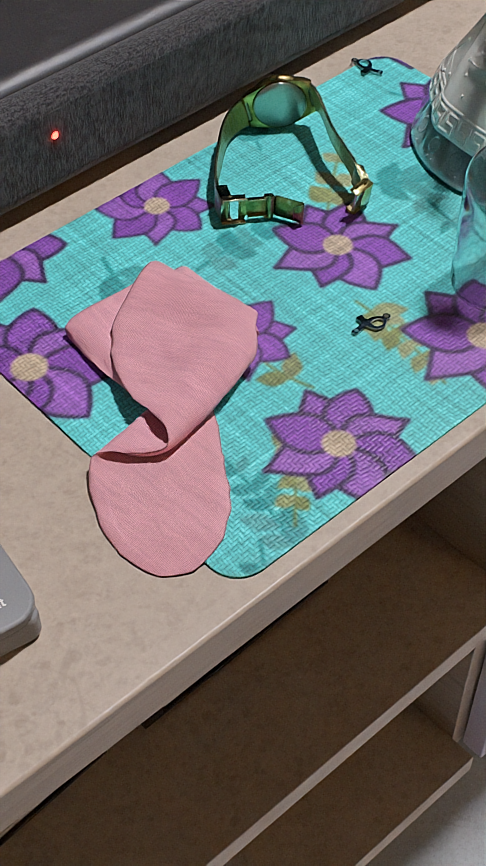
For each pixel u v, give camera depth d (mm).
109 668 495
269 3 687
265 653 769
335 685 756
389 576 804
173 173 680
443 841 996
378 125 705
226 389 569
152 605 513
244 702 749
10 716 482
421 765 940
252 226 653
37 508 543
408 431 568
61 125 636
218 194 647
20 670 494
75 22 654
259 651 770
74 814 706
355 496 545
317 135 700
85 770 721
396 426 570
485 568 806
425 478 558
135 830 700
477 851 991
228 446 562
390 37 761
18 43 643
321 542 532
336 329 607
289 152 691
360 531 543
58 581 520
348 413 574
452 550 816
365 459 558
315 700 750
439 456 561
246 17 681
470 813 1011
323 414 574
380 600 793
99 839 697
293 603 539
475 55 653
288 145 694
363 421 571
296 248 643
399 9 779
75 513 541
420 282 627
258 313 614
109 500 542
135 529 533
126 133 670
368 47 754
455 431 570
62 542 532
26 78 628
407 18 773
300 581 531
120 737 501
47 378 588
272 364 593
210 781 718
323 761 726
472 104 651
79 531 535
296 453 560
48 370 591
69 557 527
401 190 671
